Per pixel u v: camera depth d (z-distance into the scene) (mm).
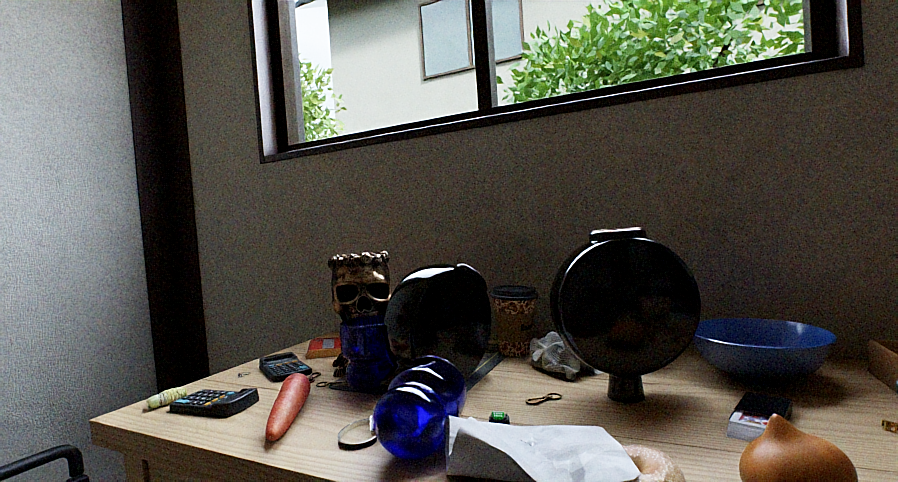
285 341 1221
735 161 742
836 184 686
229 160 1266
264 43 1213
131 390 1266
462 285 682
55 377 1110
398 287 662
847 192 681
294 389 623
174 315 1380
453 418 490
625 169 818
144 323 1305
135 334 1281
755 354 573
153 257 1330
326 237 1133
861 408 524
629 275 567
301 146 1216
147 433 595
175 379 1374
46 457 953
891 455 423
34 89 1092
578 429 470
